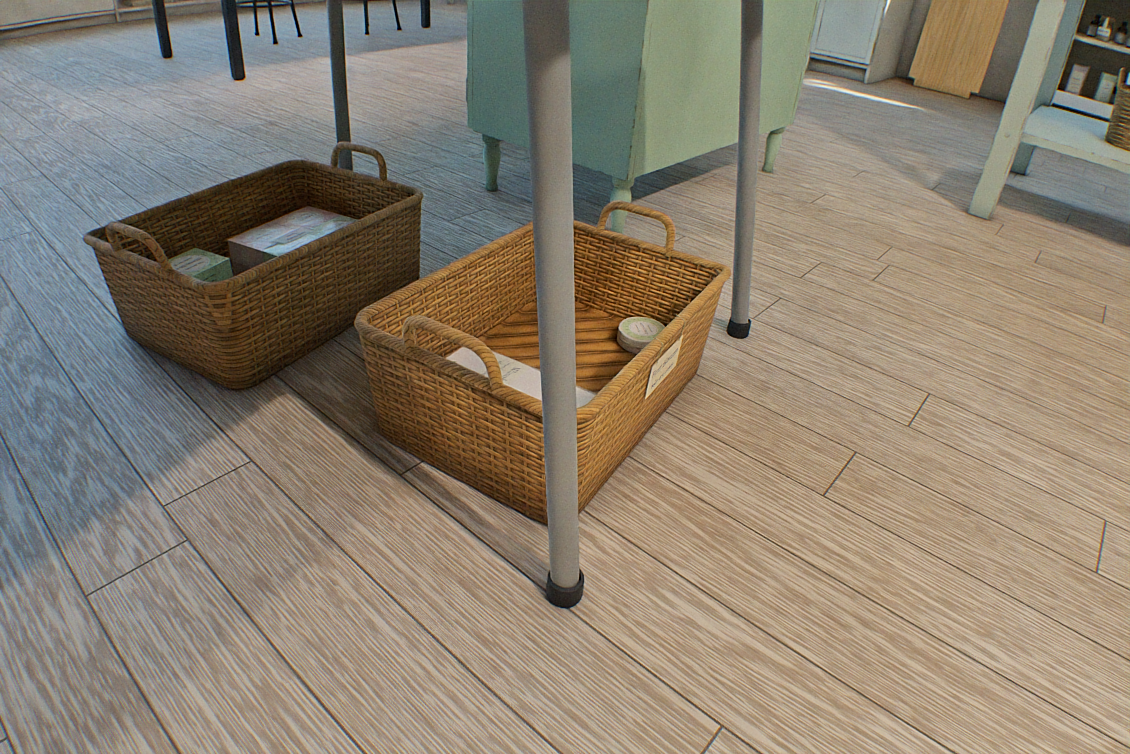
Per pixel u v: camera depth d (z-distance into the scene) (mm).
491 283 903
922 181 1814
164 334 859
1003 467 804
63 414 782
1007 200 1745
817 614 614
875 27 2974
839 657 576
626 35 1109
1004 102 3123
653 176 1671
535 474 650
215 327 783
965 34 3020
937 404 912
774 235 1392
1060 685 550
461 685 538
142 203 1356
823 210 1543
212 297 757
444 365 642
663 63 1161
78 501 669
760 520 712
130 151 1650
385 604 599
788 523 711
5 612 549
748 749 504
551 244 431
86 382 839
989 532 710
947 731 516
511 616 597
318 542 652
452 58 2911
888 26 3052
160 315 837
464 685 539
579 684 545
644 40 1092
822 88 2900
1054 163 2177
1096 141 1514
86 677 509
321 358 918
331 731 497
